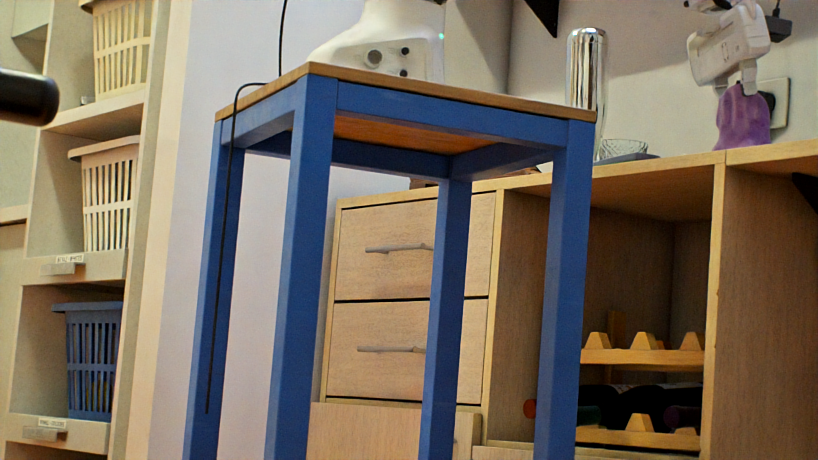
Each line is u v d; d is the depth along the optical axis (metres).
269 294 2.681
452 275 2.194
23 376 3.193
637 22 2.766
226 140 2.043
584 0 2.892
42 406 3.215
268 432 1.726
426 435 2.170
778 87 2.466
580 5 2.899
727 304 2.001
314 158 1.747
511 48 3.050
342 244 2.719
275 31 2.718
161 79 2.859
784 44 2.480
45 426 2.991
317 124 1.752
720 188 2.012
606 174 2.192
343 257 2.711
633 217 2.545
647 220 2.565
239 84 2.667
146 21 3.288
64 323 3.254
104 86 3.197
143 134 2.837
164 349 2.551
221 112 2.076
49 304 3.236
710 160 2.034
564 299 1.867
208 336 2.038
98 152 3.111
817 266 2.117
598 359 2.298
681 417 2.041
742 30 2.068
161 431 2.540
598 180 2.228
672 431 2.303
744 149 1.988
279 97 1.848
